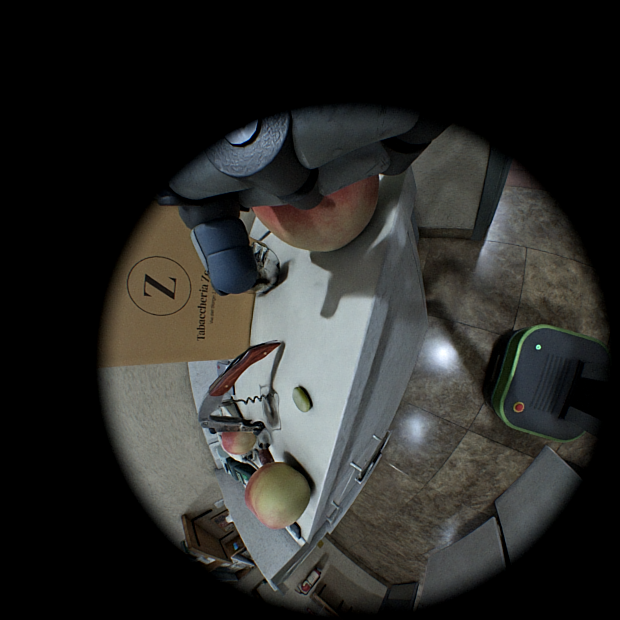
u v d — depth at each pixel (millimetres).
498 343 526
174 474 264
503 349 464
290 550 257
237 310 183
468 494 614
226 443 190
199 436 361
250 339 217
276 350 152
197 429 353
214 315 155
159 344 100
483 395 613
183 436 306
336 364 97
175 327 114
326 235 57
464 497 627
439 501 727
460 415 688
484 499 546
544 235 301
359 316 84
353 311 86
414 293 212
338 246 72
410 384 865
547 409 285
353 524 1292
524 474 417
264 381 183
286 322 135
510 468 484
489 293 557
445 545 640
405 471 894
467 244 575
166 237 67
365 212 51
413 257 152
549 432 271
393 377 289
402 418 905
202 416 88
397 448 931
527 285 426
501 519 369
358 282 83
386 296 90
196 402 331
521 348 351
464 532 576
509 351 414
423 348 806
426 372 803
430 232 646
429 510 764
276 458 198
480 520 529
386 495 995
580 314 265
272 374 163
